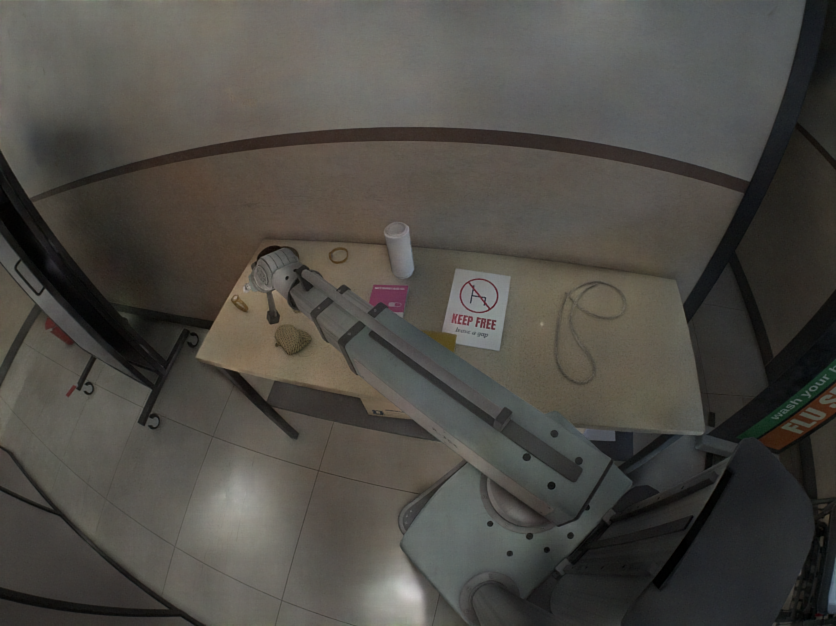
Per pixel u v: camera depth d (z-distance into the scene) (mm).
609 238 951
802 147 1070
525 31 577
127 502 1362
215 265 1452
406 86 737
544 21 549
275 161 970
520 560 472
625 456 1108
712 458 1278
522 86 681
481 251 1109
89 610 582
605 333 904
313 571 1216
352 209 1076
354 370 600
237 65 722
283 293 666
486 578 456
